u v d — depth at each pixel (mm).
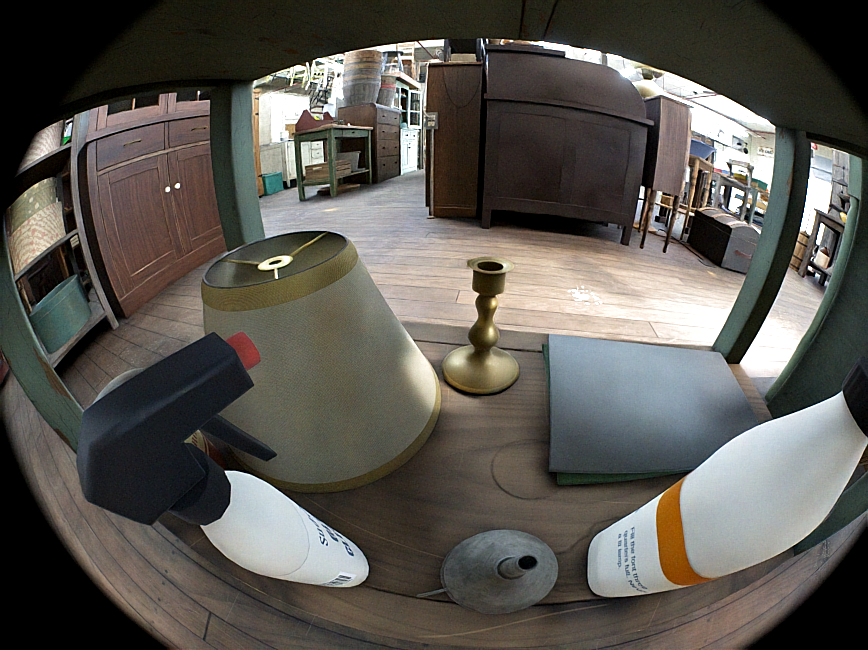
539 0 107
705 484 86
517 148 1233
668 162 1098
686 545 75
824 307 305
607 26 128
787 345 676
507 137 1206
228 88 216
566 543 183
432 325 456
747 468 69
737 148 5214
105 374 467
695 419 269
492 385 339
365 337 231
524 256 1186
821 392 192
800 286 1309
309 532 99
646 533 111
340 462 220
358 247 1254
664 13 70
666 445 246
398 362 265
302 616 174
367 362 230
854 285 136
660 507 113
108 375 468
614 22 116
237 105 246
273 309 180
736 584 81
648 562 93
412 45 3214
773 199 236
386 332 257
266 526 80
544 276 1030
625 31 127
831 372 178
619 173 1213
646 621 90
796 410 240
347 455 222
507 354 384
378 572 159
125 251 678
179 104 629
